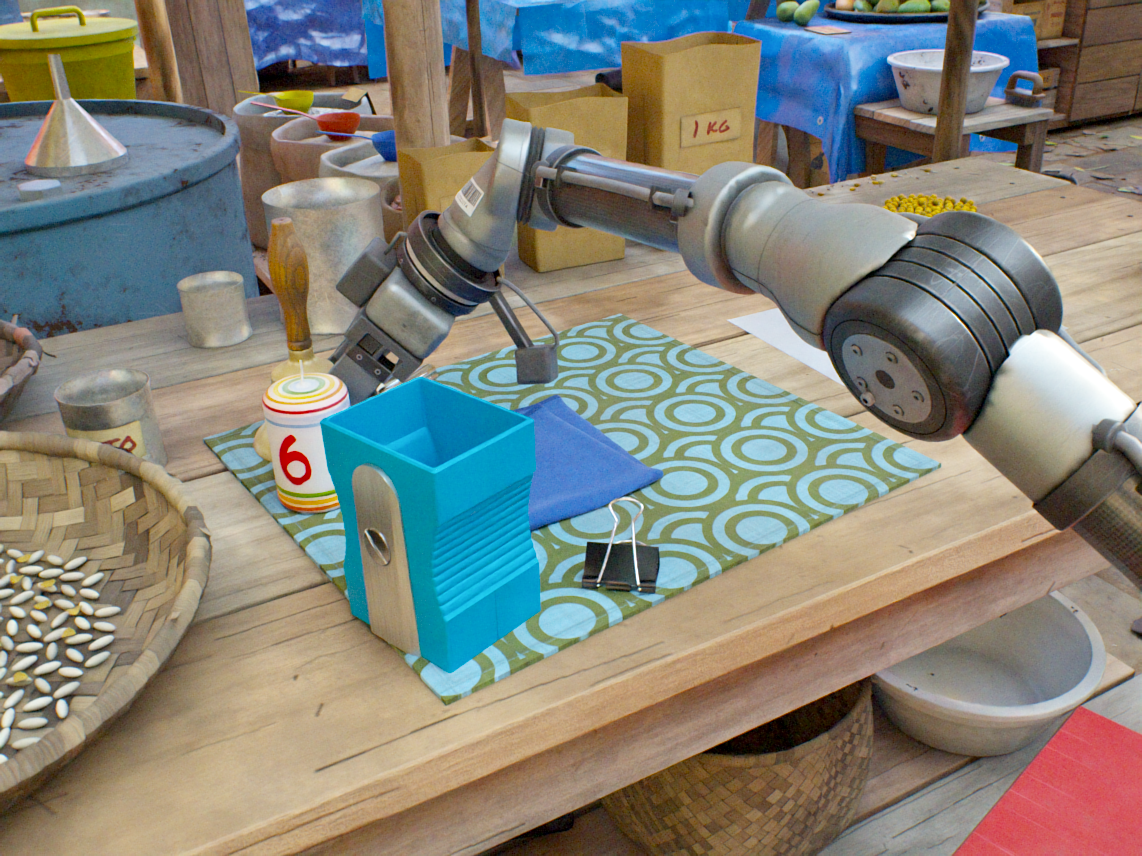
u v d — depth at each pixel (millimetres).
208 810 489
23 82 1762
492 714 540
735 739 1305
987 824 724
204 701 553
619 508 700
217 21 5055
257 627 605
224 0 5008
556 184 617
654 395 844
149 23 2239
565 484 719
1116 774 760
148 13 2230
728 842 1033
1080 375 433
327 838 504
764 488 718
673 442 776
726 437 781
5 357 886
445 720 537
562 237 1100
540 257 1098
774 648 615
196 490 739
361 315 693
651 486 723
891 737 1306
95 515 684
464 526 543
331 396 678
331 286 957
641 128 1129
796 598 617
